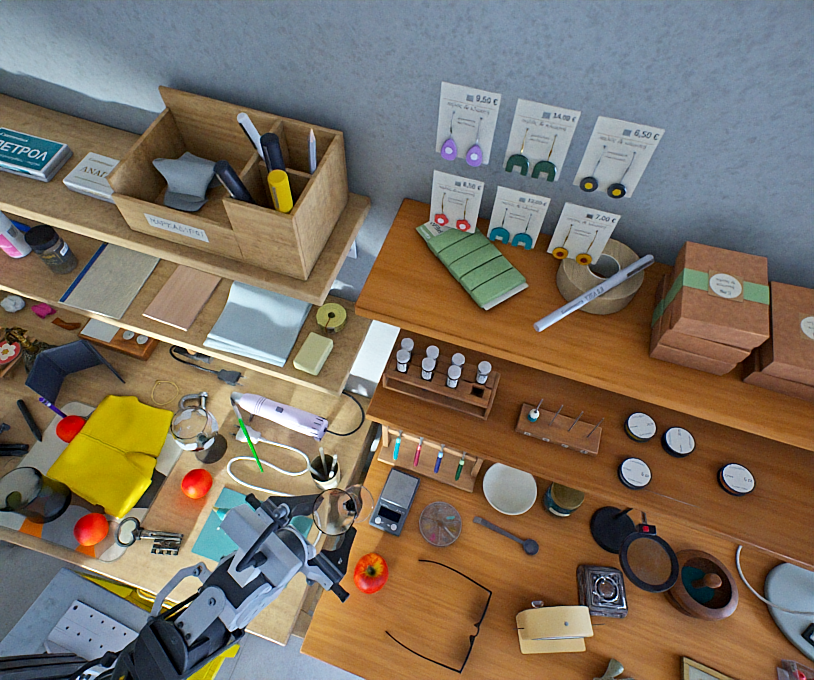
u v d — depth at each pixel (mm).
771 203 528
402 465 1169
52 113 763
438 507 1138
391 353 851
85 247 968
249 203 551
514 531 1116
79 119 759
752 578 1082
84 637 1249
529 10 455
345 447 1179
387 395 869
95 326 1296
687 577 1051
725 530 773
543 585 1067
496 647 1015
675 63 454
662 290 579
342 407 1226
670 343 540
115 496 1111
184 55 613
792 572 1074
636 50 454
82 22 628
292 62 572
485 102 458
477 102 460
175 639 571
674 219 576
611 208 590
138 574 1052
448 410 857
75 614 1271
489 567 1082
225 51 589
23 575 1761
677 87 468
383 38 517
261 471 1147
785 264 579
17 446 1165
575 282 576
